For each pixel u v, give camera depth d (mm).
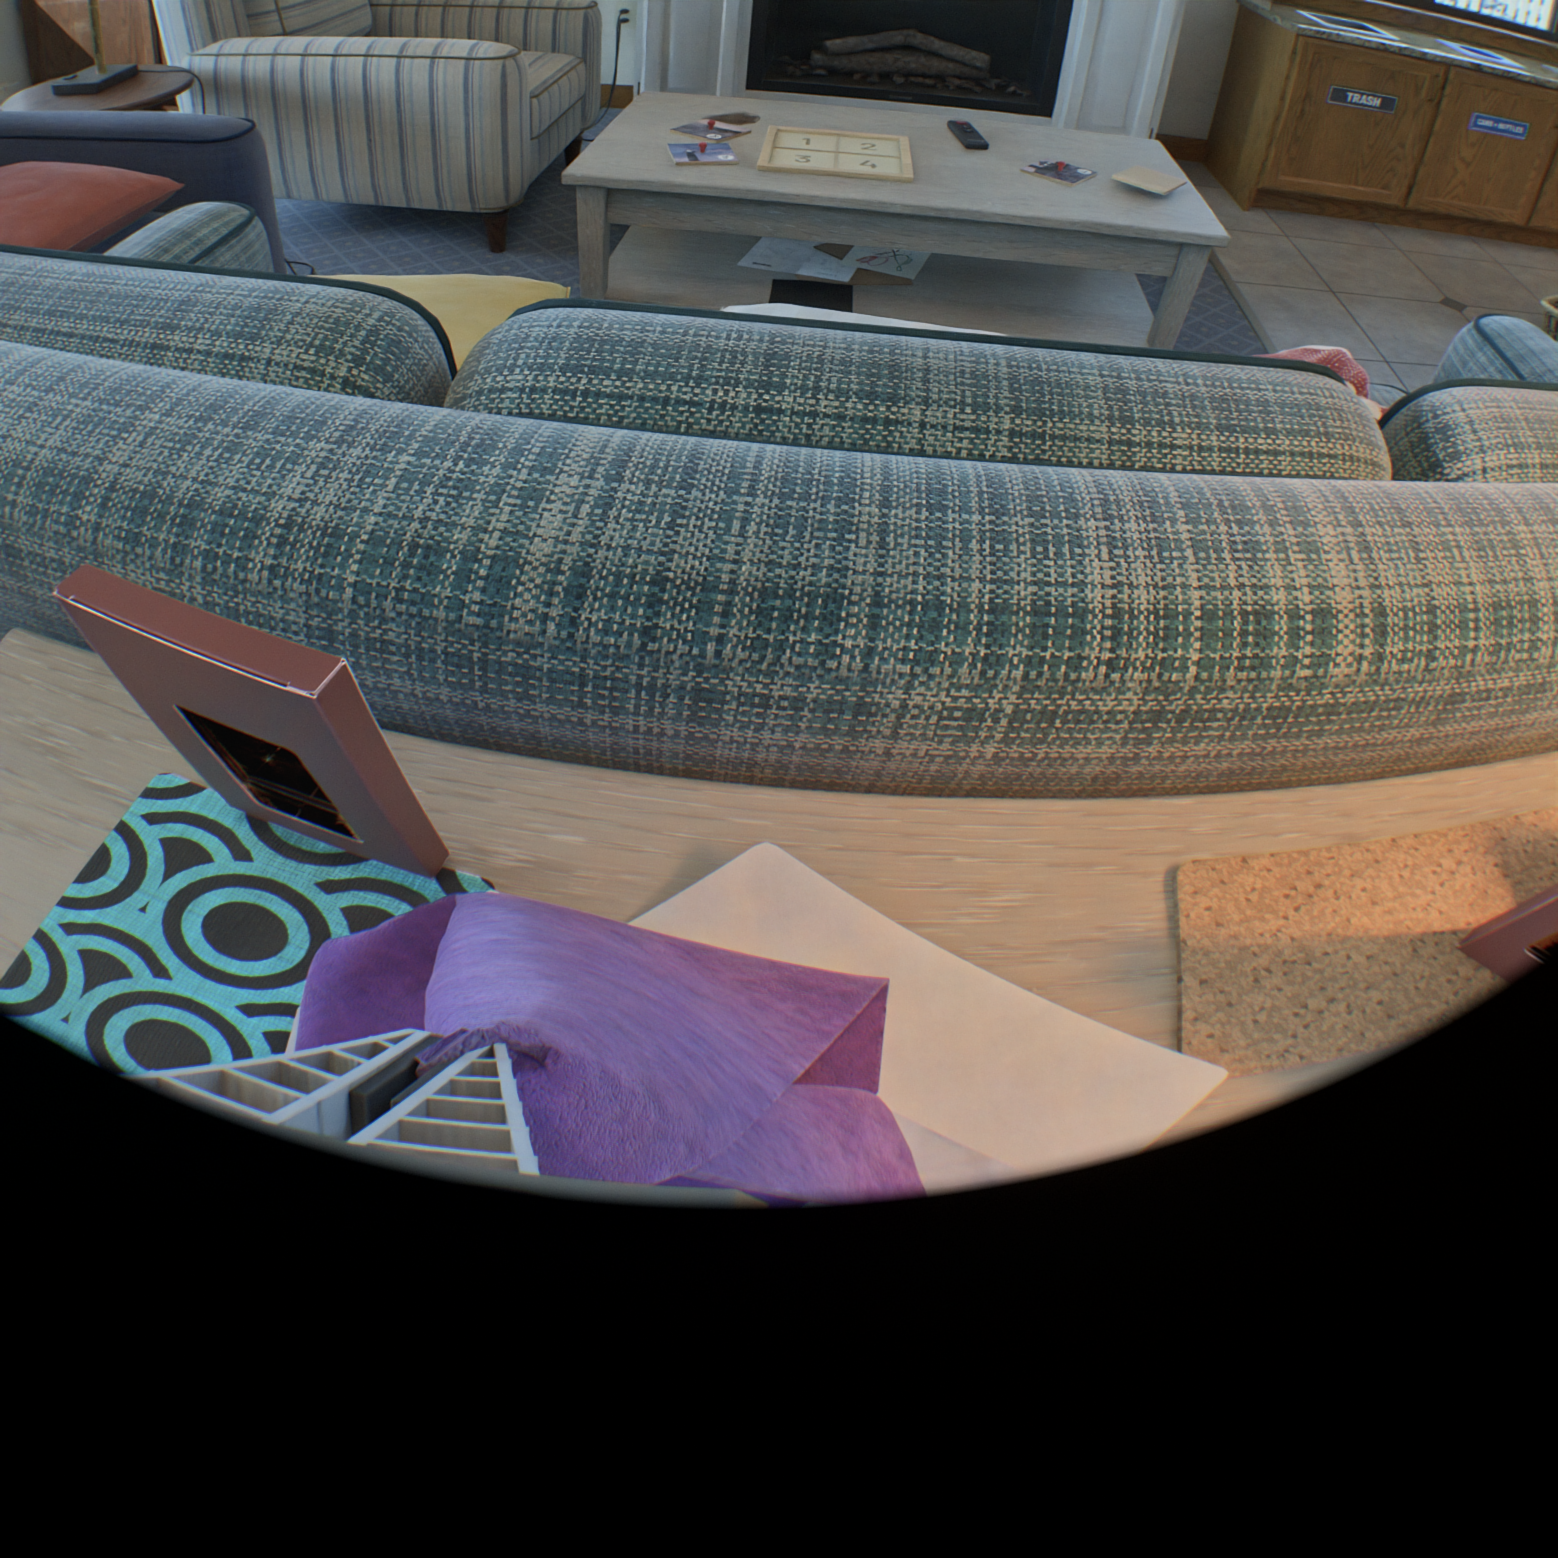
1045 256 1775
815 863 301
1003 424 465
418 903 268
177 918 238
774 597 354
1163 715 330
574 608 352
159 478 384
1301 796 315
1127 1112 173
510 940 185
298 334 496
